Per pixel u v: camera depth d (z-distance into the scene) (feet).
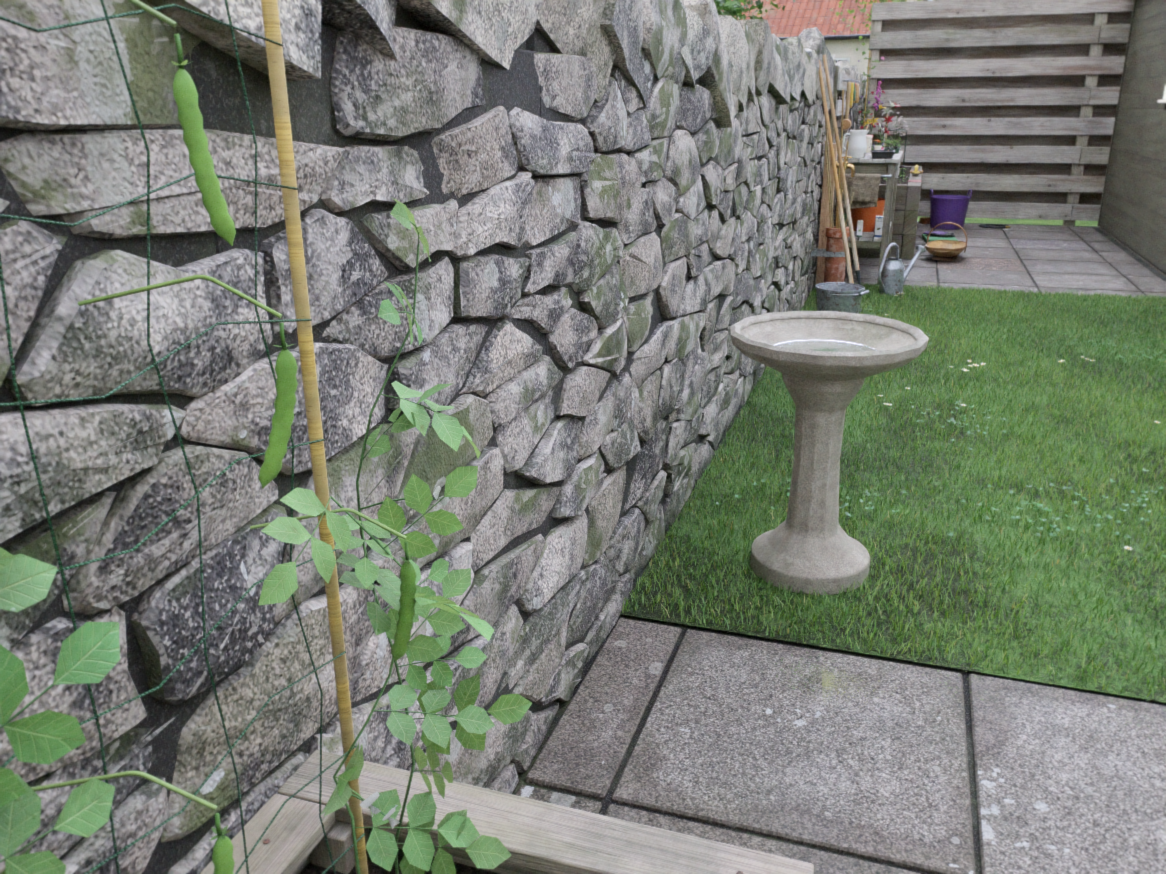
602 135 5.899
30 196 2.178
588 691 6.400
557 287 5.556
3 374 2.118
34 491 2.177
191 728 2.865
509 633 5.223
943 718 6.093
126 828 2.595
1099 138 29.300
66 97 2.197
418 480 2.269
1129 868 4.897
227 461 2.824
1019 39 28.826
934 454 10.555
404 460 3.888
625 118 6.303
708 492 9.581
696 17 7.917
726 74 9.012
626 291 6.753
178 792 1.613
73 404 2.362
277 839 2.923
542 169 4.976
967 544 8.485
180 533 2.670
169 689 2.693
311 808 3.051
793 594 7.643
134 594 2.564
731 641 6.984
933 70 29.813
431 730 2.469
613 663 6.718
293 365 1.688
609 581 7.073
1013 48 29.281
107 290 2.340
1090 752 5.766
